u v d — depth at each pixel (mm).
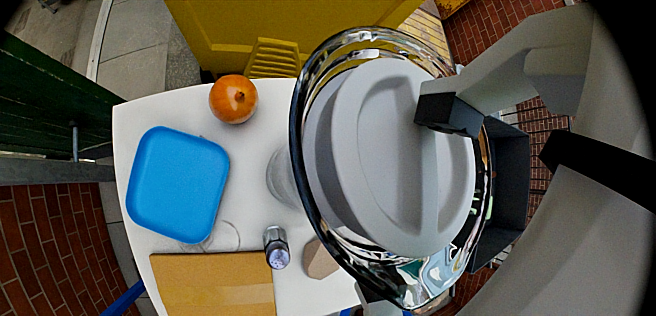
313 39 498
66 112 240
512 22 569
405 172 59
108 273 713
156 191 242
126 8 533
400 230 52
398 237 52
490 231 444
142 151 218
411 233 55
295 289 331
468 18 889
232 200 280
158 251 256
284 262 217
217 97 189
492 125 288
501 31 689
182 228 262
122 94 683
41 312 256
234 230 287
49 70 111
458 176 66
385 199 59
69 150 450
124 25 568
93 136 439
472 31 924
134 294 420
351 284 362
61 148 398
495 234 414
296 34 475
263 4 339
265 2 332
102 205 747
